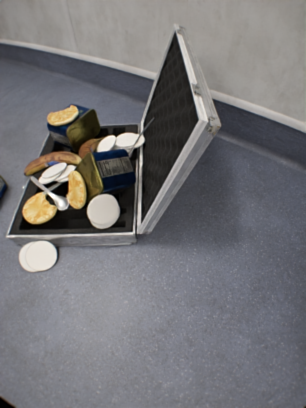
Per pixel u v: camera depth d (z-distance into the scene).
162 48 0.662
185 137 0.311
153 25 0.623
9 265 0.494
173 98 0.411
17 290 0.459
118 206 0.488
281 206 0.578
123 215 0.508
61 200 0.530
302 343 0.384
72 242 0.506
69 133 0.584
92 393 0.348
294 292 0.445
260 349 0.385
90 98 0.928
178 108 0.400
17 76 1.121
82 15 0.738
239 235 0.531
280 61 0.498
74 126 0.590
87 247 0.521
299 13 0.402
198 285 0.464
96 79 0.940
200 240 0.526
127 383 0.359
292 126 0.585
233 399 0.337
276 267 0.481
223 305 0.438
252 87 0.586
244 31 0.499
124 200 0.533
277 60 0.501
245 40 0.512
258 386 0.347
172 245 0.520
